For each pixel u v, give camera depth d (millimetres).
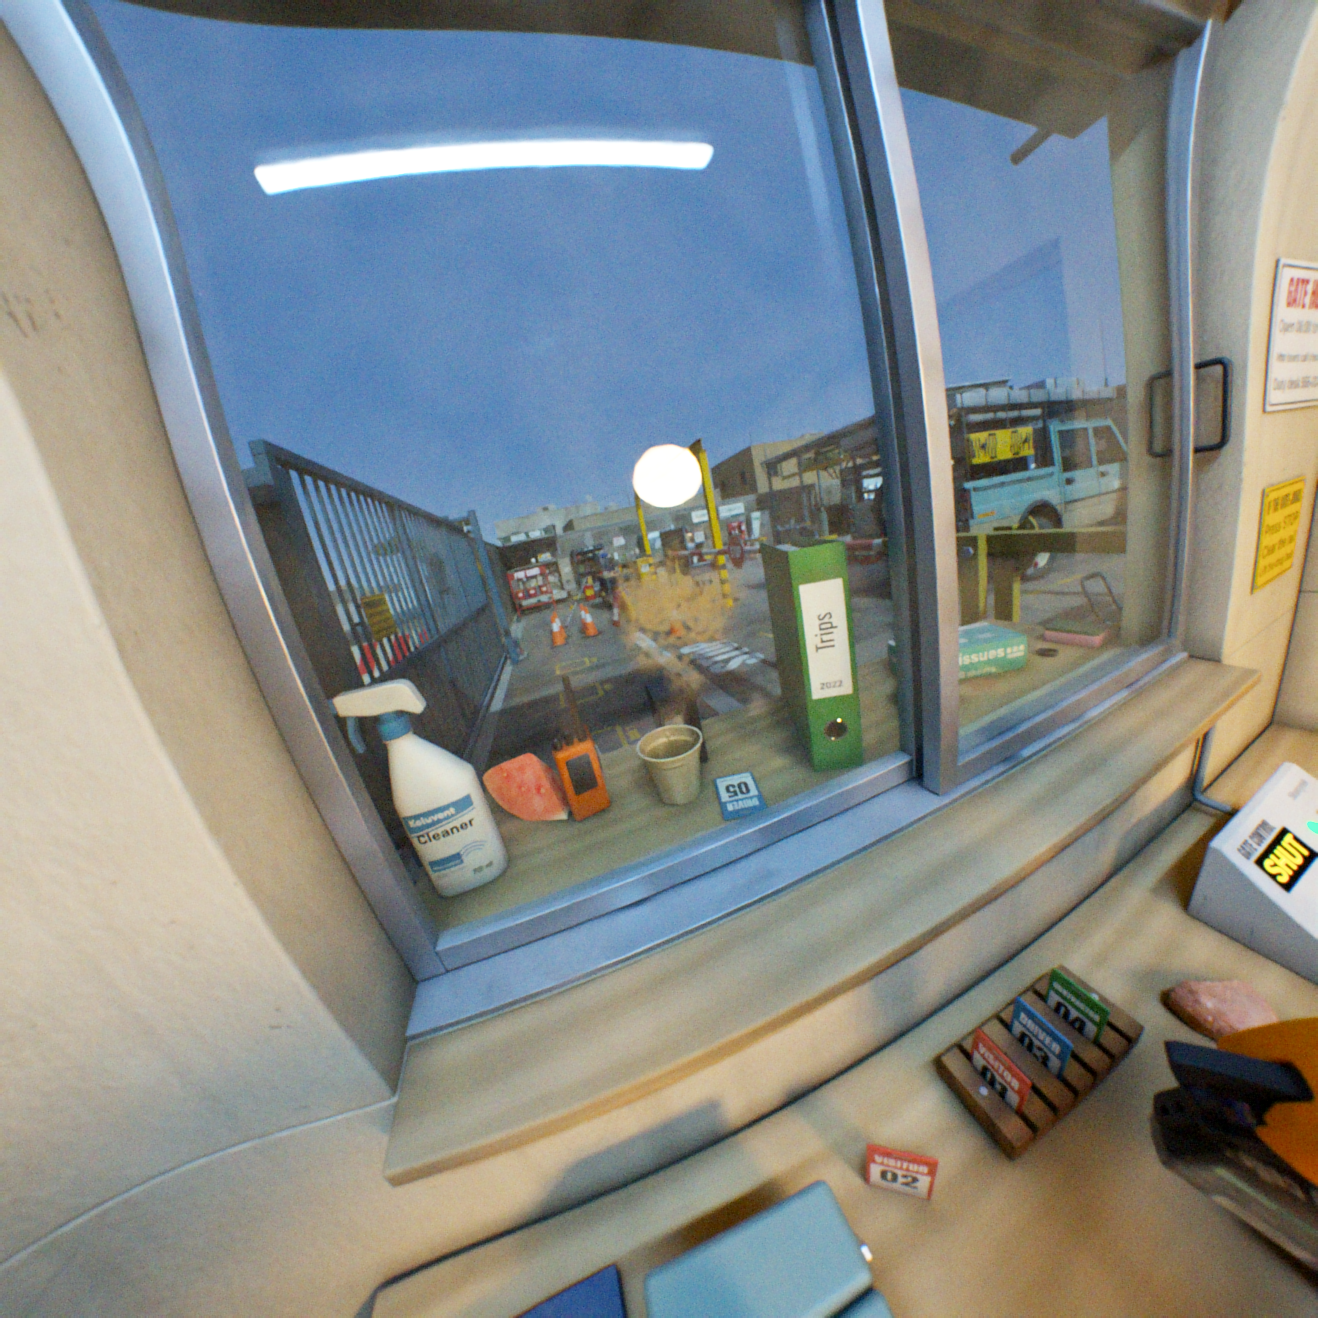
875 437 4860
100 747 171
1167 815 562
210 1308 244
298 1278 263
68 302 165
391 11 569
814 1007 288
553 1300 261
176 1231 225
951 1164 304
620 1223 314
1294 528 547
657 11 661
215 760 215
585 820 557
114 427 186
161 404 218
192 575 230
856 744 532
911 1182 284
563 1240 306
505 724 3726
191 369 220
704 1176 340
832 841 418
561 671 5075
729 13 683
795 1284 196
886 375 367
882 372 370
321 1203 255
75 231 173
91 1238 209
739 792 542
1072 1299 226
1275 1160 152
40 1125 189
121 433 191
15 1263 199
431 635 3115
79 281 172
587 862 478
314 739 284
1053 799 398
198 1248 232
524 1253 299
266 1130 232
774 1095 383
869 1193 301
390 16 575
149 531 202
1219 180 396
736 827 426
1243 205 387
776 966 313
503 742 3340
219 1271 241
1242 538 484
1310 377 479
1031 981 433
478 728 3460
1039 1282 234
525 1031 298
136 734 176
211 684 227
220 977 207
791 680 628
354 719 412
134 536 192
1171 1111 184
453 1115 244
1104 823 482
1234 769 610
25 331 146
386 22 581
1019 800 411
